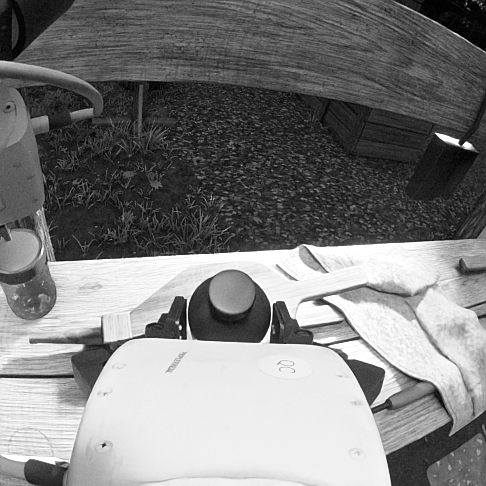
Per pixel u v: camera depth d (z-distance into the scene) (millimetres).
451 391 492
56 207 1482
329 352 145
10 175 175
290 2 328
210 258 622
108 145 1868
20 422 349
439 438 1072
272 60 383
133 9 294
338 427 91
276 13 336
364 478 70
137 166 1794
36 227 500
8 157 160
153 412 93
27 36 123
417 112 491
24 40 124
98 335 441
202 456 75
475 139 4006
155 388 106
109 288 532
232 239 1583
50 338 421
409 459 1002
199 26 330
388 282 642
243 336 201
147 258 591
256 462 74
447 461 999
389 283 641
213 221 1637
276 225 1714
